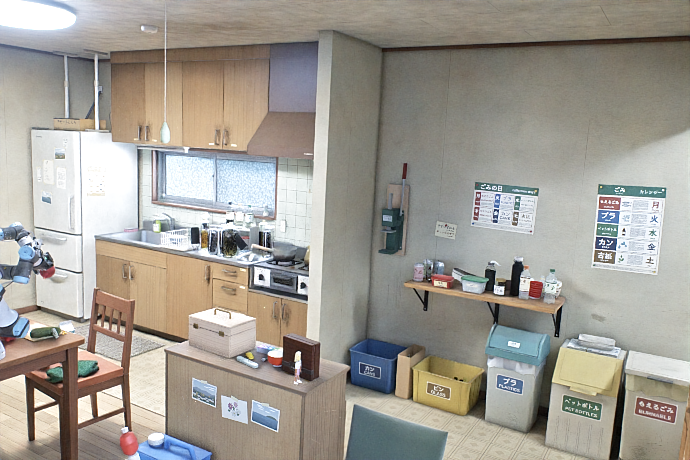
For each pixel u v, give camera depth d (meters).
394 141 4.173
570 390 3.301
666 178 3.335
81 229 5.078
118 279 5.036
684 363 3.248
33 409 3.186
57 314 5.350
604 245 3.538
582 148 3.544
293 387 2.372
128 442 2.332
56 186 5.093
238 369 2.526
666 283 3.392
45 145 5.110
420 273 3.883
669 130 3.301
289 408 2.383
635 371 3.103
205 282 4.512
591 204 3.552
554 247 3.690
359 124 3.974
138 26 3.772
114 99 5.079
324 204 3.716
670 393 3.042
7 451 3.094
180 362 2.683
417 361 4.055
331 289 3.917
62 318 5.299
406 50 4.031
